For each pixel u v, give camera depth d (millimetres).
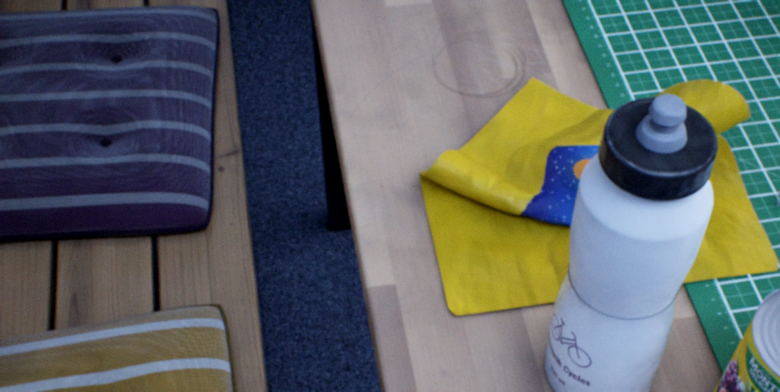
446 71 904
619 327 626
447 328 742
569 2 960
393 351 730
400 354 728
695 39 933
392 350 730
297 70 1997
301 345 1621
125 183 1143
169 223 1138
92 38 1283
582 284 615
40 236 1130
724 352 732
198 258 1145
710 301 758
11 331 1082
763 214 810
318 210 1787
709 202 569
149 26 1299
